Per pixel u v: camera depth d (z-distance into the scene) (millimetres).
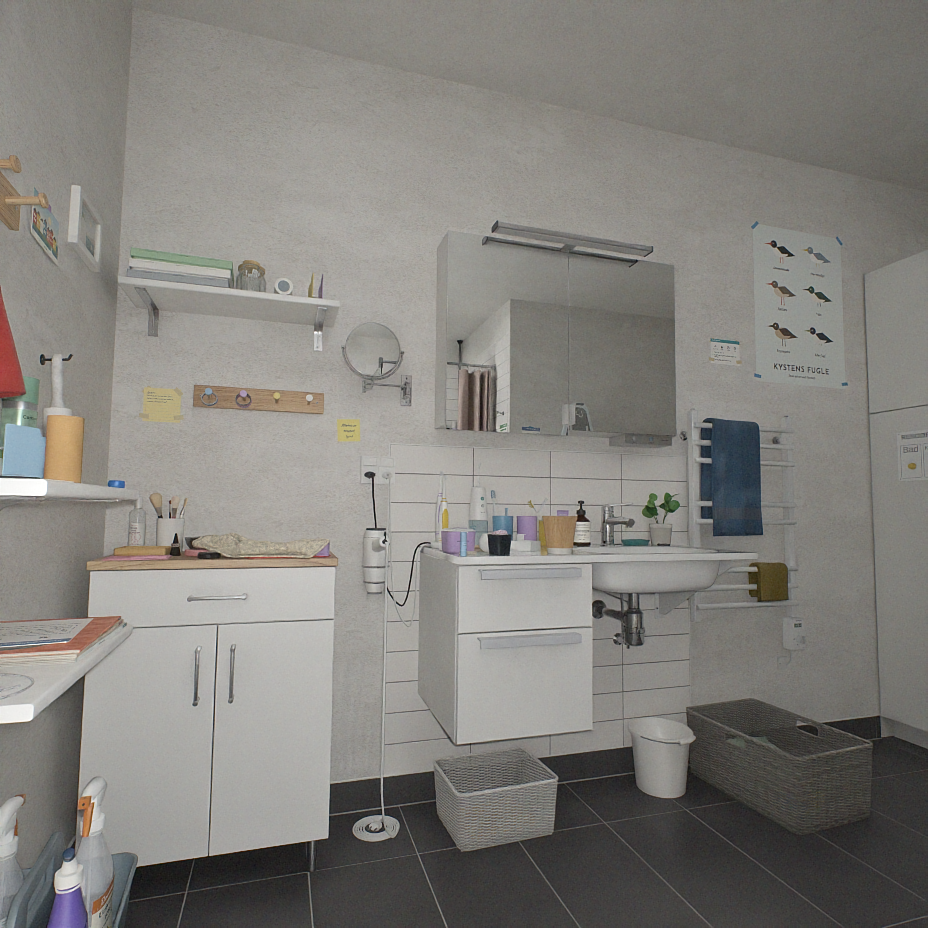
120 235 1831
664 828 1842
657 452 2359
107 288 1717
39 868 895
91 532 1644
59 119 1323
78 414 1508
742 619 2430
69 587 1484
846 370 2686
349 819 1874
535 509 2113
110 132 1696
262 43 1998
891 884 1577
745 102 2292
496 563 1621
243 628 1555
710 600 2389
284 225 1981
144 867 1614
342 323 2018
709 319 2477
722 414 2465
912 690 2477
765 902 1499
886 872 1630
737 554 1861
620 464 2302
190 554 1637
